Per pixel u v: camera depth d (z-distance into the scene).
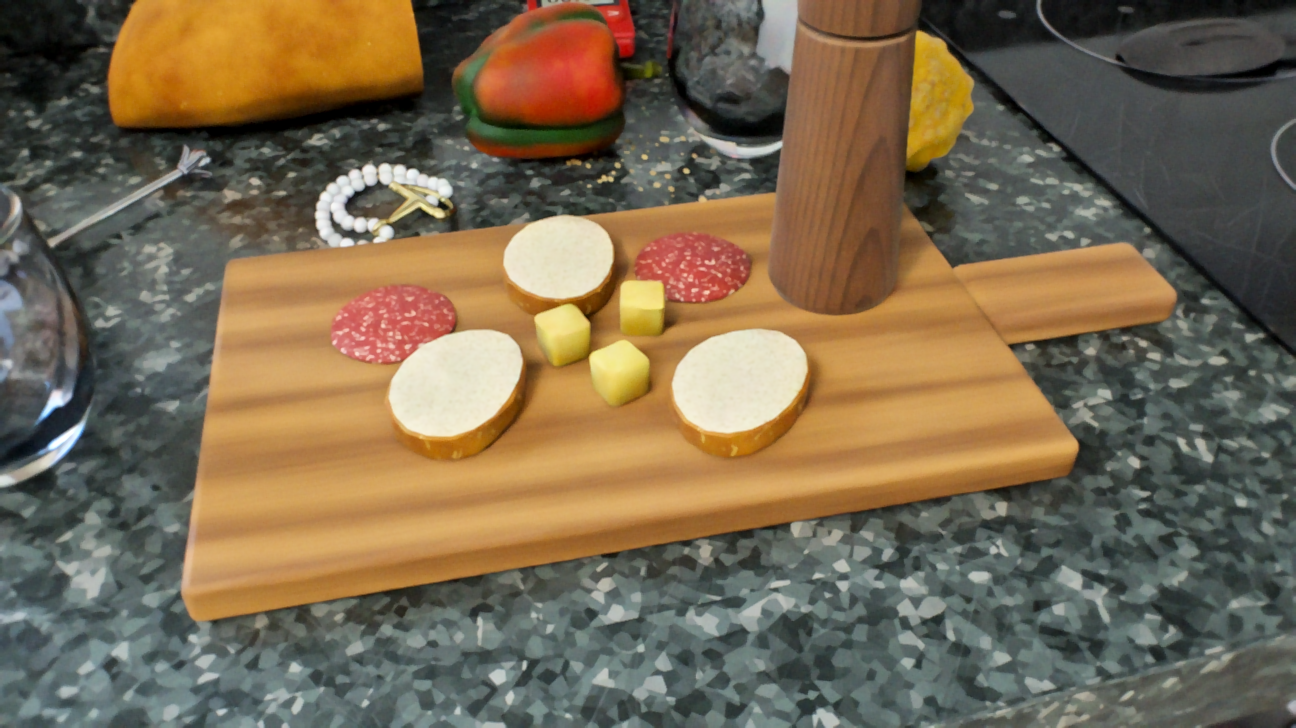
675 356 0.466
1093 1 0.773
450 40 0.752
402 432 0.421
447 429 0.417
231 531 0.396
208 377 0.489
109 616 0.391
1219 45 0.681
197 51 0.606
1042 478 0.430
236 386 0.456
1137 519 0.418
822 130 0.436
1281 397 0.469
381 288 0.502
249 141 0.649
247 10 0.606
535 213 0.586
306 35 0.611
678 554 0.409
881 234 0.464
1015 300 0.492
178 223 0.583
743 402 0.426
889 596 0.393
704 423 0.418
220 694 0.366
